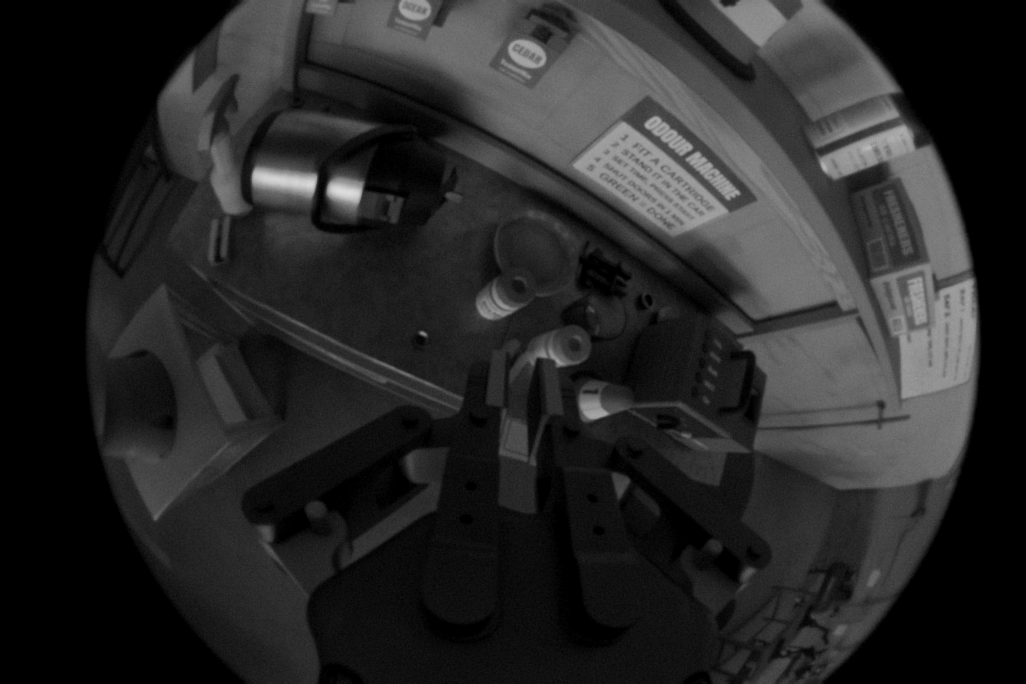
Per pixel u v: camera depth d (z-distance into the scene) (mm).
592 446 101
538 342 607
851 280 260
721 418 605
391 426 92
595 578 56
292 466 70
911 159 228
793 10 104
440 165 465
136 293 816
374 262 545
